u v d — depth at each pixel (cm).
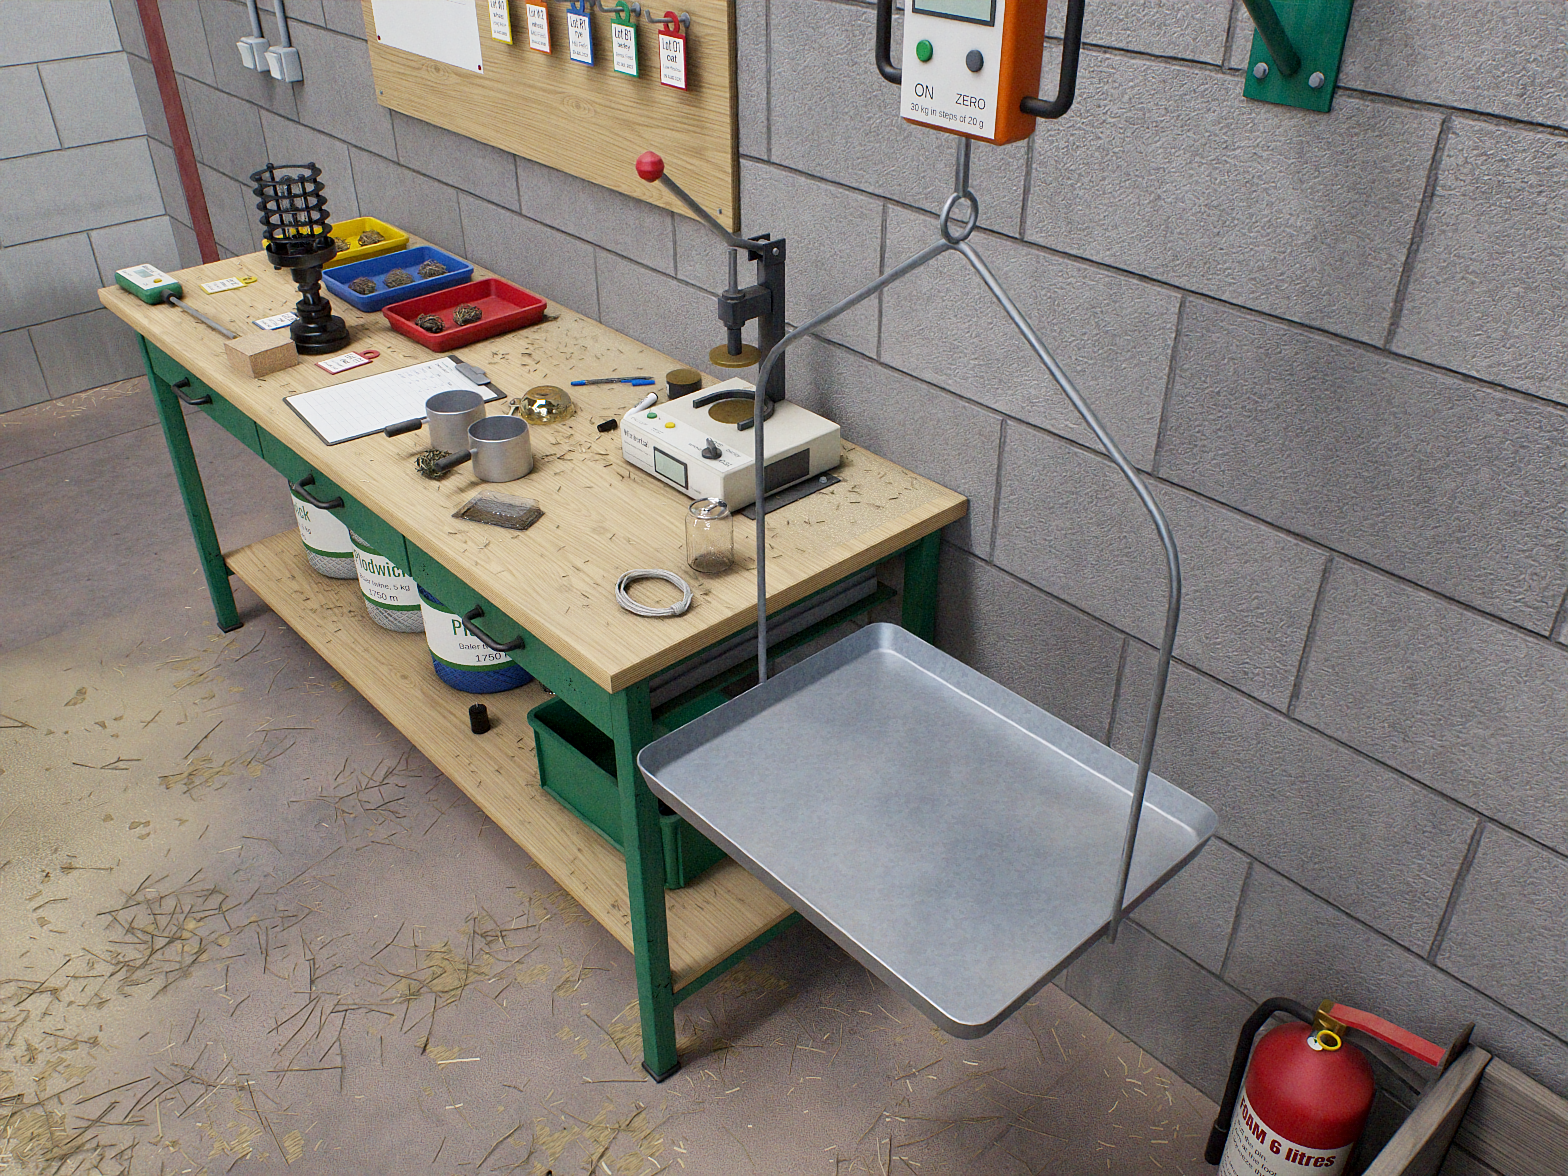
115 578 337.5
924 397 197.3
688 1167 198.8
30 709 292.3
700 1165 199.0
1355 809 166.8
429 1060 214.9
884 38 109.5
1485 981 161.9
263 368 234.7
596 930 238.1
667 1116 205.2
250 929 238.5
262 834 259.0
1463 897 159.8
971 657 211.4
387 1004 224.4
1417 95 129.6
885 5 108.1
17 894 245.8
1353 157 136.5
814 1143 202.1
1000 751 156.3
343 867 251.4
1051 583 191.9
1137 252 160.2
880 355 201.0
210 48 350.6
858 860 141.3
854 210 193.6
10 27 378.4
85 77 396.2
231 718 289.5
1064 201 165.4
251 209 371.7
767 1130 204.0
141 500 371.7
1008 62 99.3
